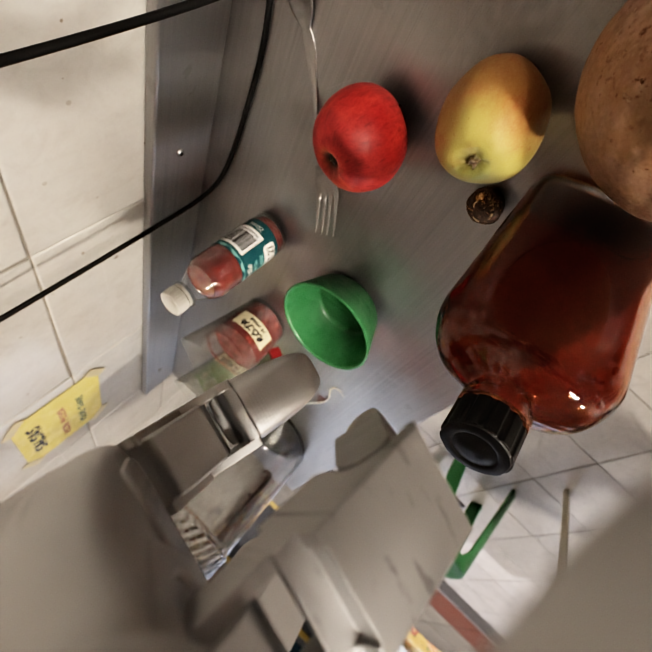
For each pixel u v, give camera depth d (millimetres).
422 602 81
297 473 951
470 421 173
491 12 267
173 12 255
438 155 278
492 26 271
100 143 386
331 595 77
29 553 64
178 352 948
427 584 83
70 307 534
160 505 105
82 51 312
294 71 372
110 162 412
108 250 511
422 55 304
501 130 245
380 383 566
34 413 658
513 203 327
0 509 84
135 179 458
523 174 311
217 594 70
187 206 505
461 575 1872
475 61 287
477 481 2181
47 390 644
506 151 252
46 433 748
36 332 515
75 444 919
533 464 1862
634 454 1526
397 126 310
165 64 358
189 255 656
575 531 1957
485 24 272
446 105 270
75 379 691
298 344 631
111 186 437
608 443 1562
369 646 75
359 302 447
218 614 66
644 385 1350
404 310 462
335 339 528
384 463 85
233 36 388
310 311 523
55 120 334
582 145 217
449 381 485
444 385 494
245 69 401
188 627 65
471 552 1868
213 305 718
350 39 328
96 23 305
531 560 2312
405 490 86
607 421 1509
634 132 185
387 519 82
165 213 520
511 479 2011
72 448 922
